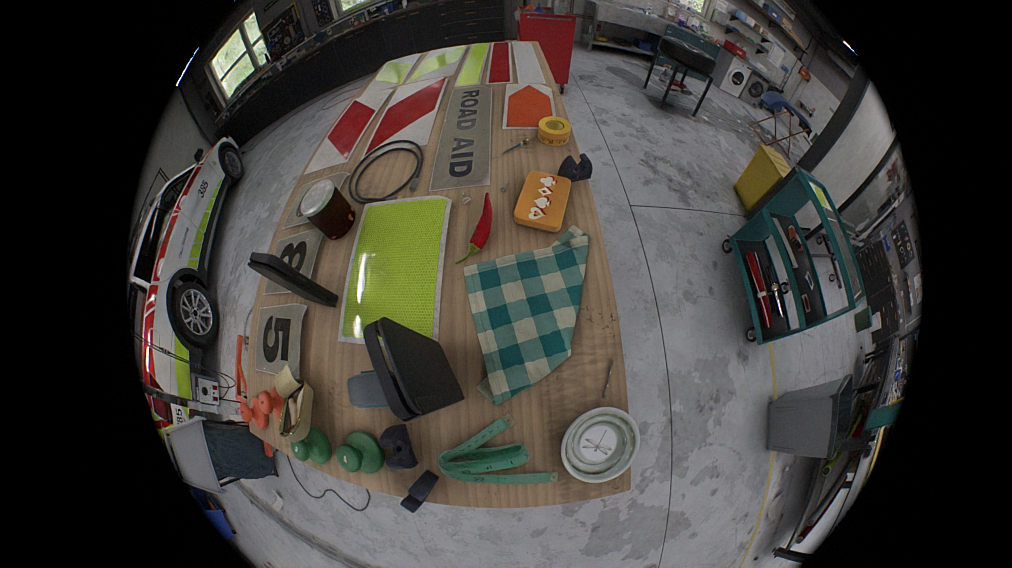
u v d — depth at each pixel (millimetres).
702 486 790
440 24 2073
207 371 807
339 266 336
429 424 258
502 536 743
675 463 874
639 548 663
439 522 757
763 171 1201
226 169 1383
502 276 331
